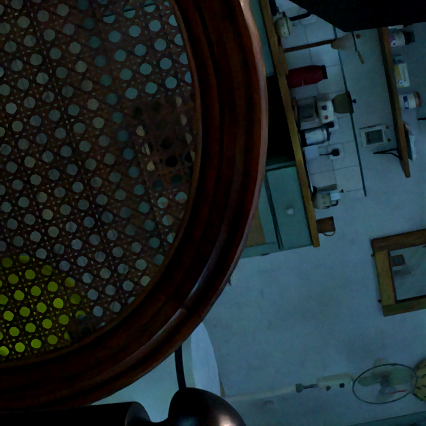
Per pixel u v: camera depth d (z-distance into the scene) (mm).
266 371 4871
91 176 477
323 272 4514
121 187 481
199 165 475
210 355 1967
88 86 3459
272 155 3832
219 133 457
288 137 4009
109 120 463
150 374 1799
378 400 4450
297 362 4825
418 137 4096
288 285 4568
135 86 456
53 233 2673
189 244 484
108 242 494
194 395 319
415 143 4113
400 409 4966
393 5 68
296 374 4869
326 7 73
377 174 4211
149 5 3387
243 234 479
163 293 493
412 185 4227
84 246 494
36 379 506
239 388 4947
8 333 511
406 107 3882
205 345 1931
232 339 4770
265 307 4648
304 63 3943
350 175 4213
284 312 4656
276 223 3858
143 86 457
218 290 490
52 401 511
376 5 69
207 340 1974
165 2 3368
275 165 3717
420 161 4158
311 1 73
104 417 319
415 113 4035
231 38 432
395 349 4741
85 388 507
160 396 1787
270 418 5053
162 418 1803
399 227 4350
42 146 467
